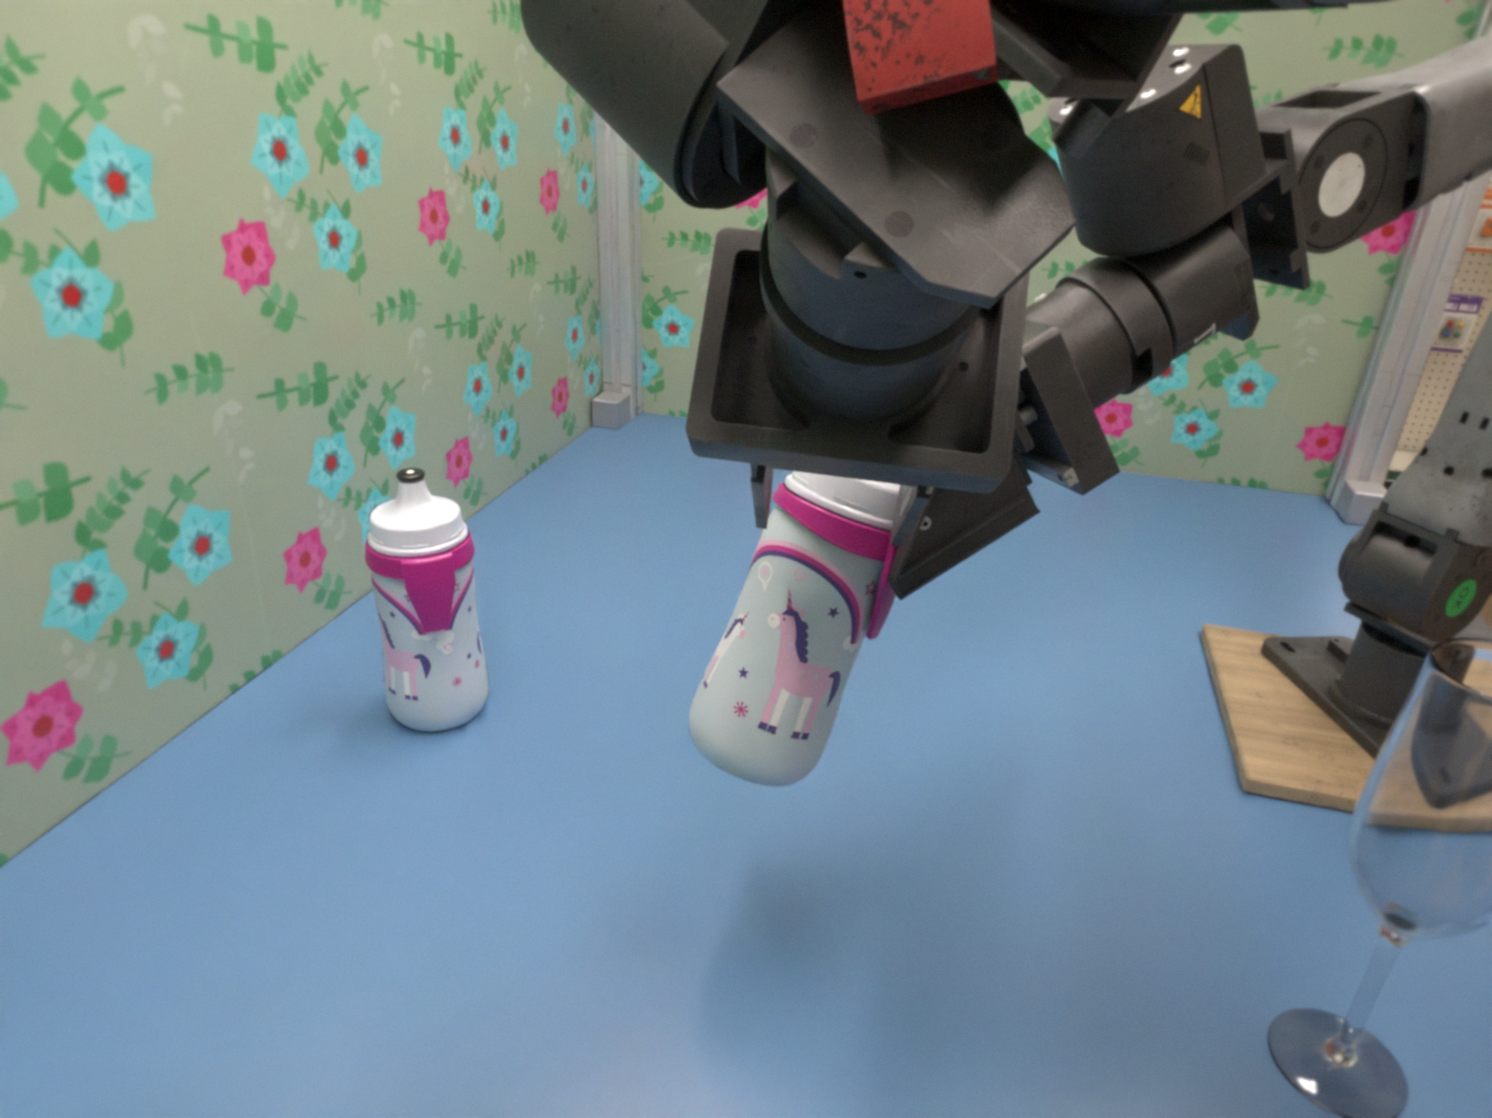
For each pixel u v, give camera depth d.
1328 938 0.524
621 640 0.771
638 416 1.268
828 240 0.216
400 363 0.821
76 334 0.532
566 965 0.490
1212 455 1.116
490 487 1.001
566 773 0.623
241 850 0.553
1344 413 1.061
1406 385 0.998
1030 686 0.733
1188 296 0.418
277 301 0.673
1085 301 0.422
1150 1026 0.471
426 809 0.589
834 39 0.210
